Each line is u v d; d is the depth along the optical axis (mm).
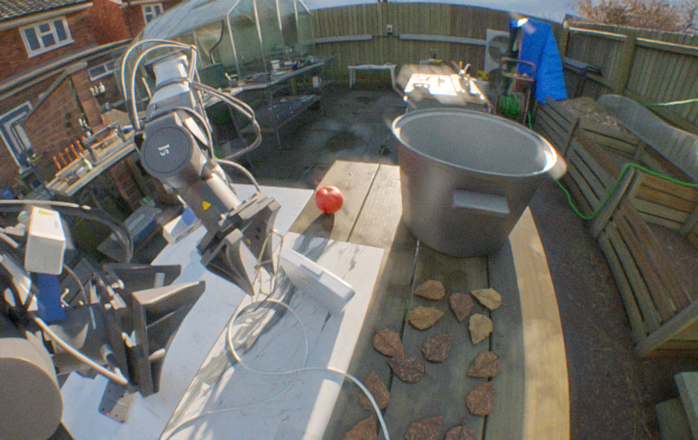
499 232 389
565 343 913
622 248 1038
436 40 3945
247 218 276
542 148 371
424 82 1376
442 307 377
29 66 3870
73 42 5012
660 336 575
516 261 422
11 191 3150
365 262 463
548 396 236
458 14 3500
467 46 3854
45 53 4213
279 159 2627
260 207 294
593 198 1426
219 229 263
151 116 265
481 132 503
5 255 171
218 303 472
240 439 249
